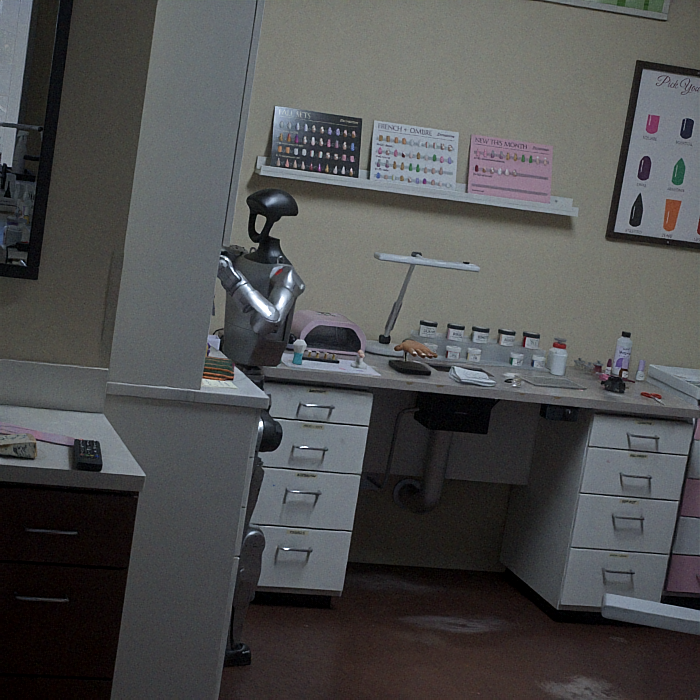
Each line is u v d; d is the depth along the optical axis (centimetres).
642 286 663.3
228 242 436.7
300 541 583.5
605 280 658.7
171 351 438.0
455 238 639.6
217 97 429.2
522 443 644.3
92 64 404.7
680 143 655.6
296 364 577.5
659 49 647.1
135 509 373.0
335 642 562.6
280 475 577.2
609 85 644.5
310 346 609.5
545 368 644.9
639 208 656.1
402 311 639.4
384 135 623.6
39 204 405.8
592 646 598.8
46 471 363.3
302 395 574.1
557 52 636.7
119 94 407.6
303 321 609.5
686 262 666.3
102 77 405.9
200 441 444.4
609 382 620.9
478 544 665.2
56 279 411.8
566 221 650.0
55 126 403.4
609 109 646.3
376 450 629.4
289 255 624.1
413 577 645.3
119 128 409.1
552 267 652.0
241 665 529.0
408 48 621.5
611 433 606.8
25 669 373.1
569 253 652.8
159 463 442.6
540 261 650.3
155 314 435.2
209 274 436.9
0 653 371.0
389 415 628.2
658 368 661.0
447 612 610.9
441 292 642.1
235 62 428.7
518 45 632.2
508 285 648.6
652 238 658.5
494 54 630.5
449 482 657.2
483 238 642.5
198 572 450.8
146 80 408.7
